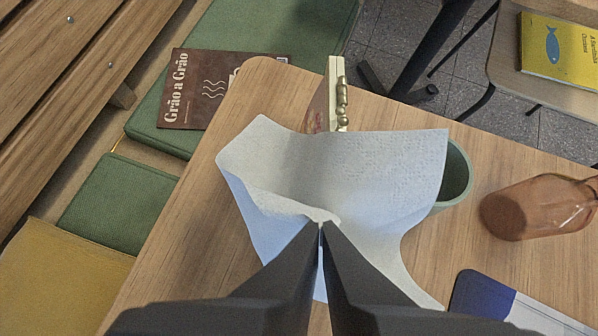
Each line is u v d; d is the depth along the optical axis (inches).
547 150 46.37
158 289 9.10
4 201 17.09
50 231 17.82
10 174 16.95
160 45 28.83
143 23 22.45
